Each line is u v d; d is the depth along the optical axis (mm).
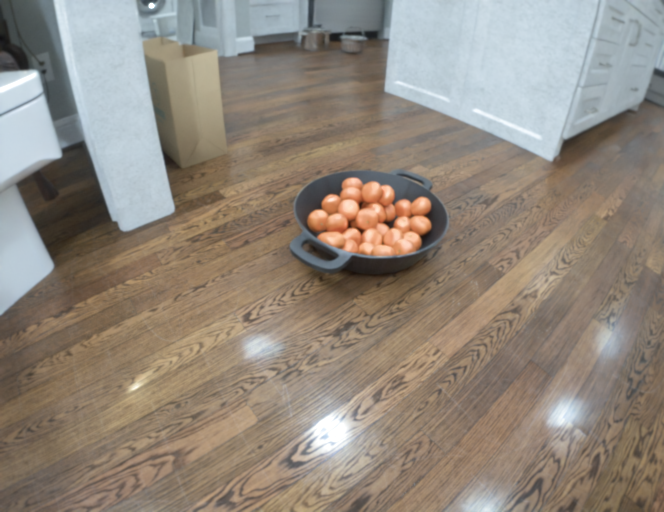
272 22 2946
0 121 519
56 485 426
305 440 534
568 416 559
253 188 1087
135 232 908
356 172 984
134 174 845
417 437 542
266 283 790
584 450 508
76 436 493
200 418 548
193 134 1138
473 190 1141
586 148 1571
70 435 492
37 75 579
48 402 529
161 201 936
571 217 1060
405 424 559
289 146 1324
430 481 487
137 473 466
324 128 1472
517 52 1304
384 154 1303
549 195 1158
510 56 1336
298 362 644
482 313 746
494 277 832
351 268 785
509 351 671
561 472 483
